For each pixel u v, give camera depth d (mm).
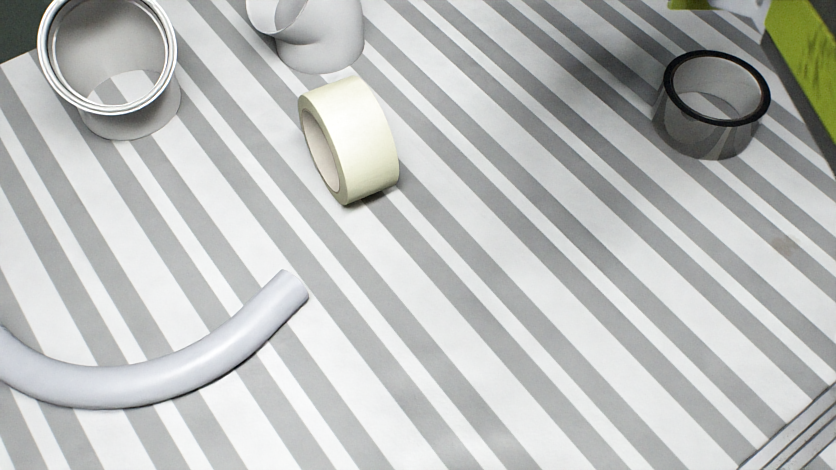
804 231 723
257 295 652
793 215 733
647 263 705
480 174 761
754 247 714
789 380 642
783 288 690
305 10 753
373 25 877
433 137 786
